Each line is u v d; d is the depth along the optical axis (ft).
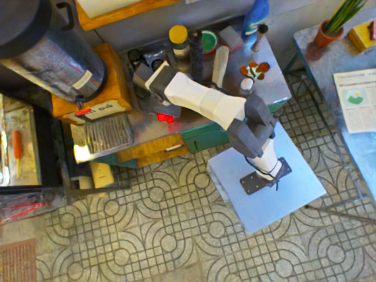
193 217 4.973
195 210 5.001
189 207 5.027
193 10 2.603
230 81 2.785
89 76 2.122
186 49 2.698
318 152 5.028
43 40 1.536
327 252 4.586
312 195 2.330
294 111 5.279
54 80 1.880
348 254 4.545
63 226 5.193
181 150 5.042
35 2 1.411
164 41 2.853
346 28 3.008
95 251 5.008
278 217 2.314
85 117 2.214
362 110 2.737
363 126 2.695
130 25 2.545
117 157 3.934
